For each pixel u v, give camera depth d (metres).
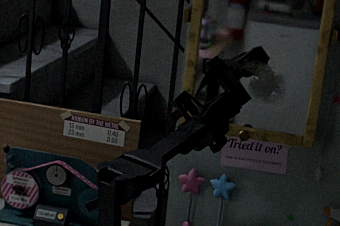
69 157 2.299
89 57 3.200
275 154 2.245
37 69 2.611
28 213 2.360
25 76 2.445
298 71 2.092
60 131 2.378
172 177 2.321
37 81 2.683
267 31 2.086
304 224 2.273
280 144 2.236
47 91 2.791
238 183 2.285
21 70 2.572
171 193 2.332
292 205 2.268
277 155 2.244
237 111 1.834
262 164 2.258
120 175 1.616
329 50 2.154
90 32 3.261
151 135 3.283
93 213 2.279
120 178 1.592
